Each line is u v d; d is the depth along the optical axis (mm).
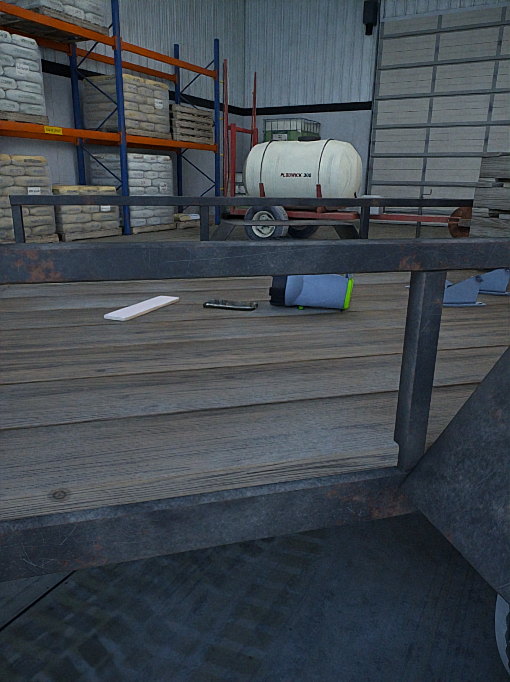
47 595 1204
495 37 10389
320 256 637
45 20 6937
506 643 792
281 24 12486
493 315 1556
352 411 886
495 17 10307
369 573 1290
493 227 2266
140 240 8171
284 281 1518
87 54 8408
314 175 7329
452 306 1654
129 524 673
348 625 1137
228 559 1329
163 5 10419
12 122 6760
